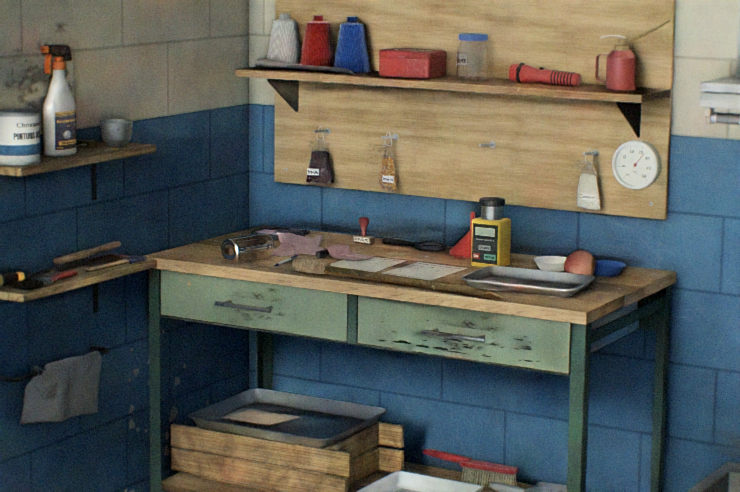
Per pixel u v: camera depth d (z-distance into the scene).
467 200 5.077
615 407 4.967
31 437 4.697
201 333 5.314
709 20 4.677
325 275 4.689
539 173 4.955
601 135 4.850
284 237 5.154
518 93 4.731
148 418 5.129
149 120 4.997
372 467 5.129
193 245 5.084
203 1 5.160
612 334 4.602
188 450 5.108
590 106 4.853
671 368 4.869
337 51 5.103
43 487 4.759
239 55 5.342
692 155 4.753
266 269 4.758
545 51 4.894
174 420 5.240
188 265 4.849
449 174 5.092
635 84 4.781
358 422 5.145
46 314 4.700
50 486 4.783
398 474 5.037
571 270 4.633
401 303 4.564
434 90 5.077
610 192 4.861
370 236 5.133
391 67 4.967
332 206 5.319
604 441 4.998
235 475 5.035
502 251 4.800
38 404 4.626
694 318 4.816
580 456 4.381
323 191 5.327
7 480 4.632
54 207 4.686
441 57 4.963
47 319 4.706
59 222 4.709
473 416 5.189
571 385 4.365
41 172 4.381
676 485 4.912
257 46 5.366
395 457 5.130
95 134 4.801
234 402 5.264
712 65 4.690
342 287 4.621
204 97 5.210
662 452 4.864
